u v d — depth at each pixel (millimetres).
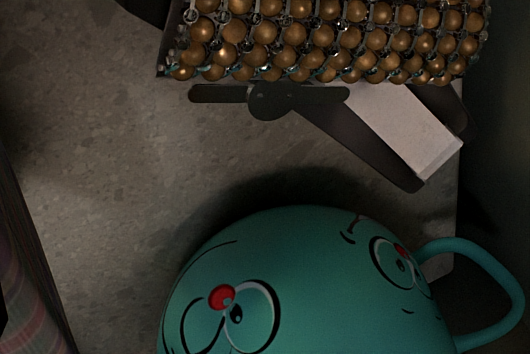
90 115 305
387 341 303
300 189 384
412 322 314
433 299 340
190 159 342
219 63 213
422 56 248
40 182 315
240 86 237
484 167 445
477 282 498
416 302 324
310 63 226
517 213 429
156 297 391
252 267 321
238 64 218
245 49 213
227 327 313
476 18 245
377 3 227
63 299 364
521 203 420
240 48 213
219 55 212
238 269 322
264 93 242
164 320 342
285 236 328
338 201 403
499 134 413
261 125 347
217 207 368
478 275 501
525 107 377
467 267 506
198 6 200
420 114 290
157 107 317
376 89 283
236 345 309
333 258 321
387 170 304
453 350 327
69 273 355
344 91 257
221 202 367
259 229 336
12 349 174
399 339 305
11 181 224
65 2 270
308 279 314
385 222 431
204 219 370
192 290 330
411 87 300
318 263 319
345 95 258
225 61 212
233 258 327
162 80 309
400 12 231
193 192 356
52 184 319
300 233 329
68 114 300
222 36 209
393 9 231
